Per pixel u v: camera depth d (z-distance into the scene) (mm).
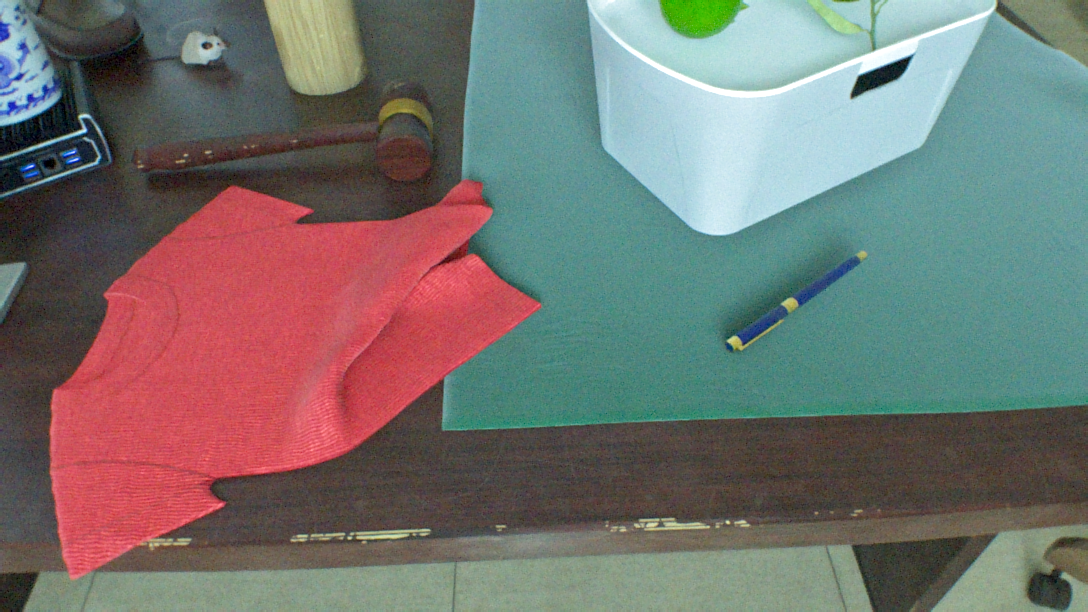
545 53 781
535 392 452
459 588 1132
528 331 489
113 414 446
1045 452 410
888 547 1033
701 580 1130
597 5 539
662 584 1128
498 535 389
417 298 507
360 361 471
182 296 521
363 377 462
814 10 539
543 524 389
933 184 594
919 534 405
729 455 417
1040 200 577
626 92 521
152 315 508
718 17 484
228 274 536
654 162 543
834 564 1141
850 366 460
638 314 498
